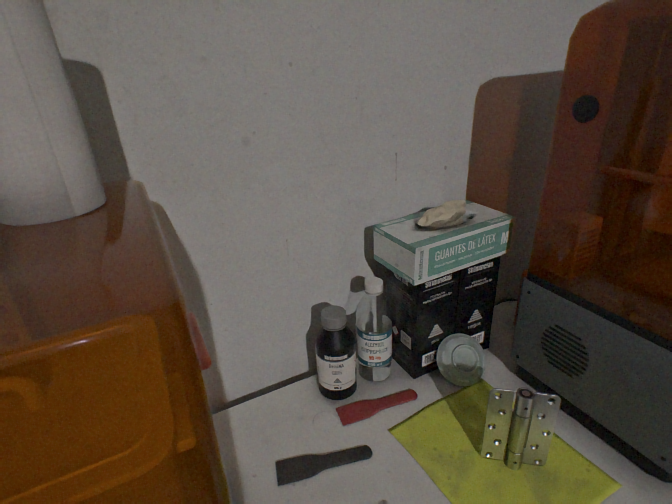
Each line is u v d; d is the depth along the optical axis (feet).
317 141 2.274
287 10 1.966
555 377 2.279
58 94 1.002
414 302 2.391
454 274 2.435
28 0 0.925
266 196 2.257
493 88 2.692
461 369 2.508
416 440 2.209
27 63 0.933
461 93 2.593
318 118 2.229
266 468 2.111
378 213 2.644
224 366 2.541
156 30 1.765
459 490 1.955
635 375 1.878
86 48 1.684
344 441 2.231
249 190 2.202
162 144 1.933
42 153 0.993
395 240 2.260
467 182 2.894
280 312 2.582
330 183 2.407
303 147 2.250
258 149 2.143
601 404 2.068
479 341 2.784
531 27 2.650
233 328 2.471
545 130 3.053
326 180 2.388
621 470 2.020
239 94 2.004
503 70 2.675
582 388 2.143
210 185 2.100
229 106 2.004
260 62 1.995
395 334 2.683
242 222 2.250
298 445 2.223
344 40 2.139
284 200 2.314
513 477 1.997
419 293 2.352
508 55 2.649
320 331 2.387
